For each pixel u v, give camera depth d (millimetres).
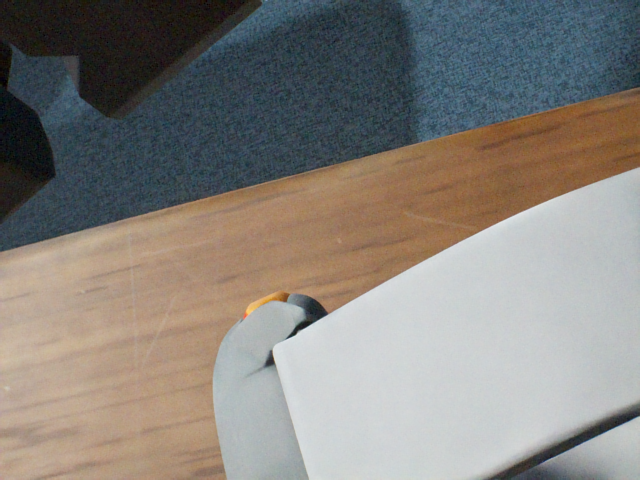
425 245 215
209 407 214
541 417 132
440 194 217
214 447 211
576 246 136
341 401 139
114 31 66
